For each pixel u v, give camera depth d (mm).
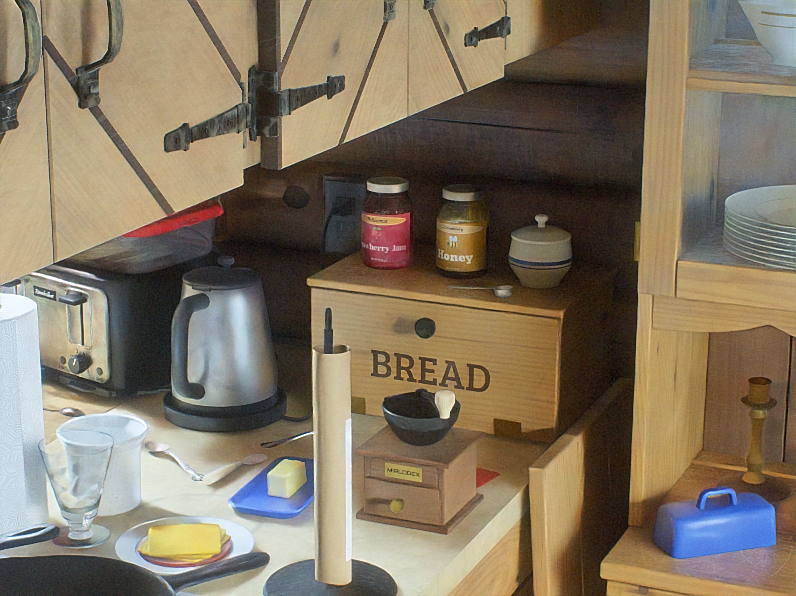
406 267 2659
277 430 2569
